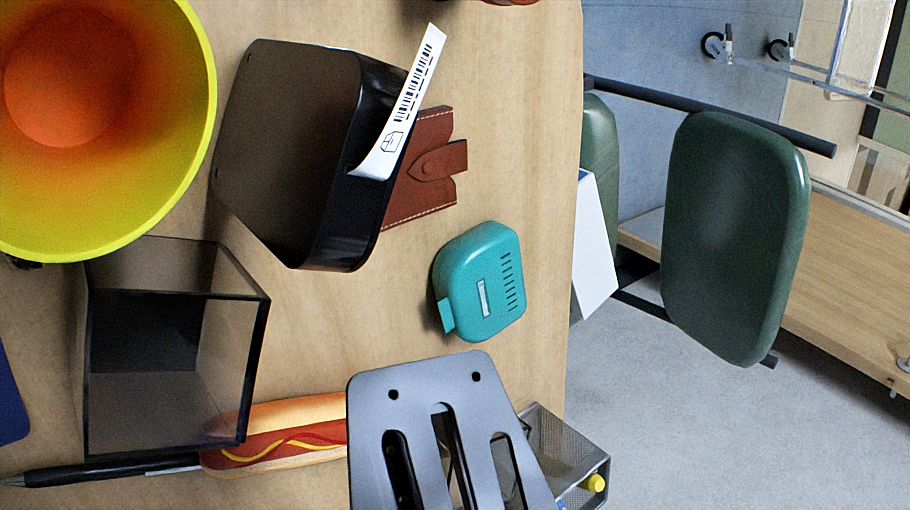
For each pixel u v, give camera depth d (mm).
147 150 148
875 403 1513
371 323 362
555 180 424
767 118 2221
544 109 376
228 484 327
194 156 127
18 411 193
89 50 153
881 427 1439
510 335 482
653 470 1283
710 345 957
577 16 348
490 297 397
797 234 714
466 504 169
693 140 763
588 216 768
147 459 265
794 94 2299
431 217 355
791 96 2287
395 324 378
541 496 164
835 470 1313
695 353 1620
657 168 1822
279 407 310
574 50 364
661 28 1463
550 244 460
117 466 249
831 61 1399
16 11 89
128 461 255
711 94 1825
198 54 116
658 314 1037
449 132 319
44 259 104
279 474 359
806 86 2351
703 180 787
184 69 129
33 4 97
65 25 139
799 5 1940
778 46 1891
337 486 409
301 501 387
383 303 361
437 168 323
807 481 1283
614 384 1495
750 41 1826
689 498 1229
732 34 1724
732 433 1388
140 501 277
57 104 154
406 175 313
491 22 304
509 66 333
